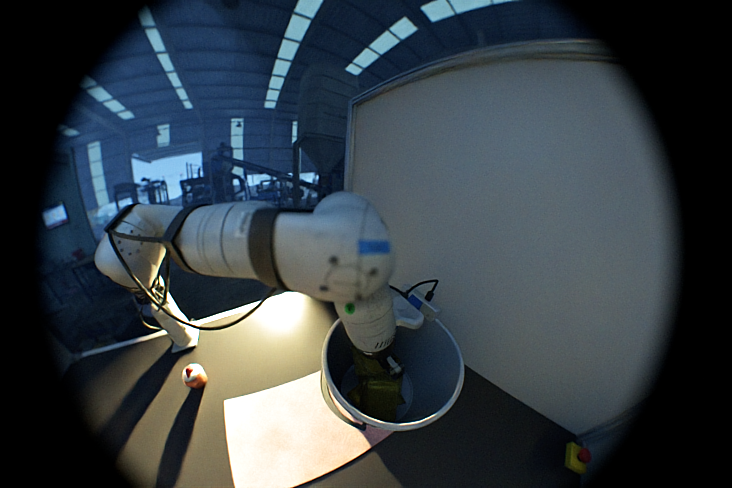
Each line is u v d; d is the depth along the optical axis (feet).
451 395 0.549
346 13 6.886
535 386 0.656
